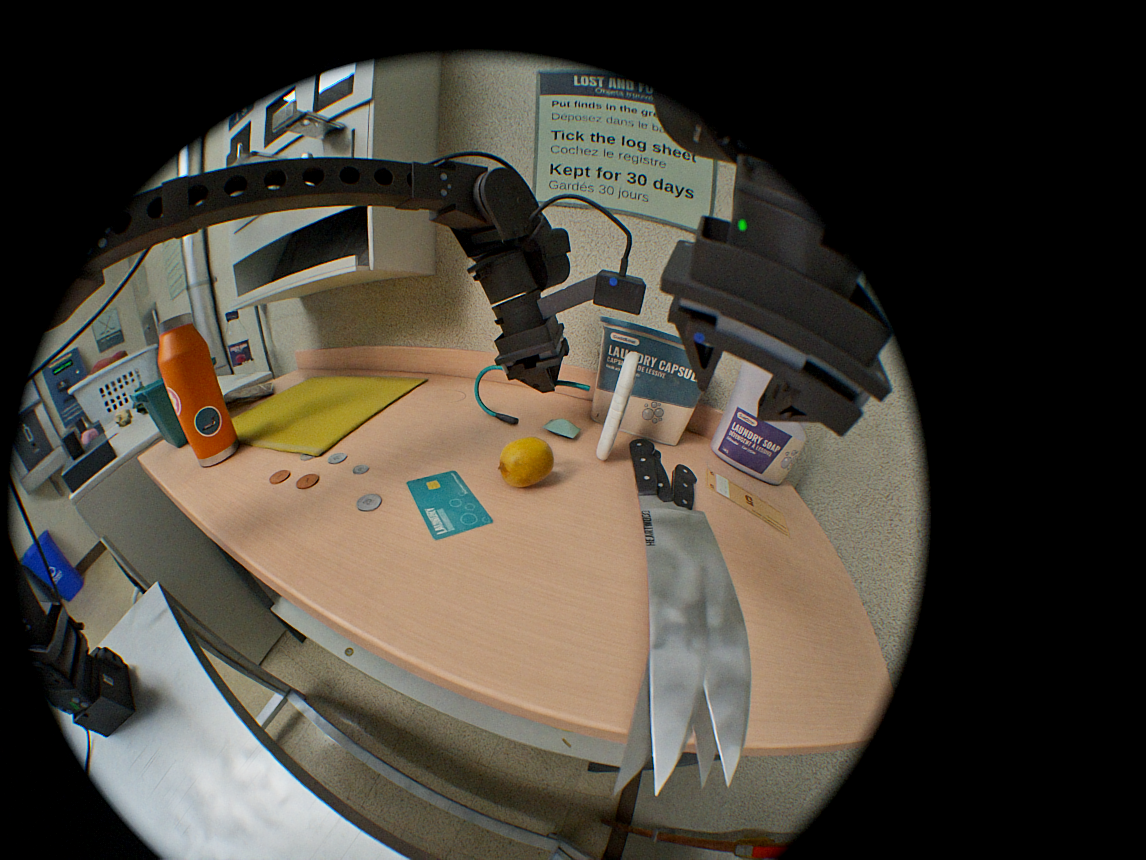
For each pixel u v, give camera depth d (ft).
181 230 0.223
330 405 1.431
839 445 0.816
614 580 0.639
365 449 1.075
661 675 0.418
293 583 0.601
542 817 1.812
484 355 1.709
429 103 0.561
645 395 1.138
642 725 0.370
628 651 0.500
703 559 0.577
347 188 0.359
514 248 0.716
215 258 1.741
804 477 1.160
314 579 0.616
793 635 0.448
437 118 0.682
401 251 1.129
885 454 0.450
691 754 1.010
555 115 0.550
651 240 0.914
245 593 2.533
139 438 1.263
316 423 1.248
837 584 0.538
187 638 0.927
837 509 0.824
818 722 0.250
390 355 1.947
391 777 1.843
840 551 0.759
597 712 0.413
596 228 0.995
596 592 0.614
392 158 0.703
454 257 1.381
